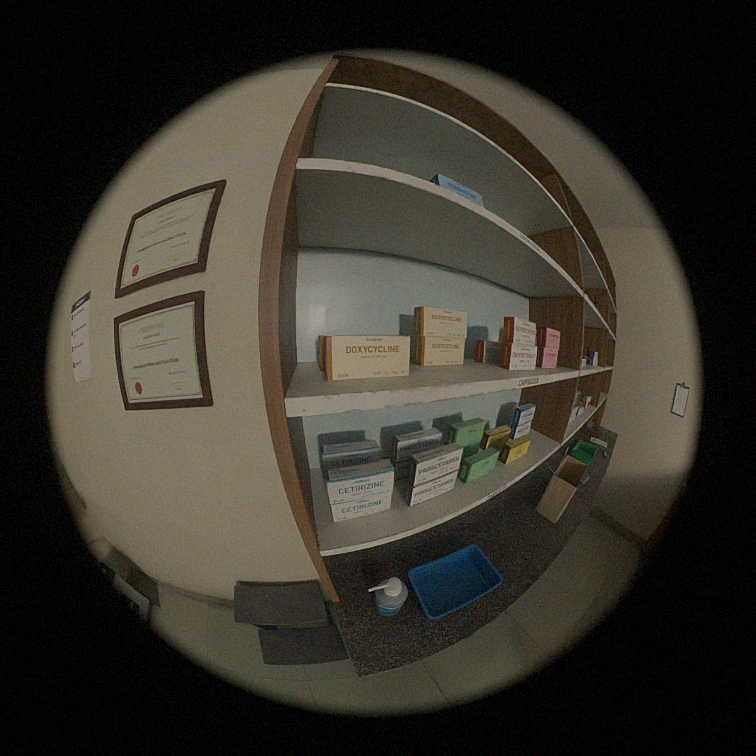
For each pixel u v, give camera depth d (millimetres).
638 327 545
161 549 306
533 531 416
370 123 149
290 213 144
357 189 155
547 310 468
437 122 129
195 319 273
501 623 399
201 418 330
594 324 589
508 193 282
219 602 450
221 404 342
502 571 320
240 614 289
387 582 256
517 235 202
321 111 107
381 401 191
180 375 290
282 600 425
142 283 193
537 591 503
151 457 285
